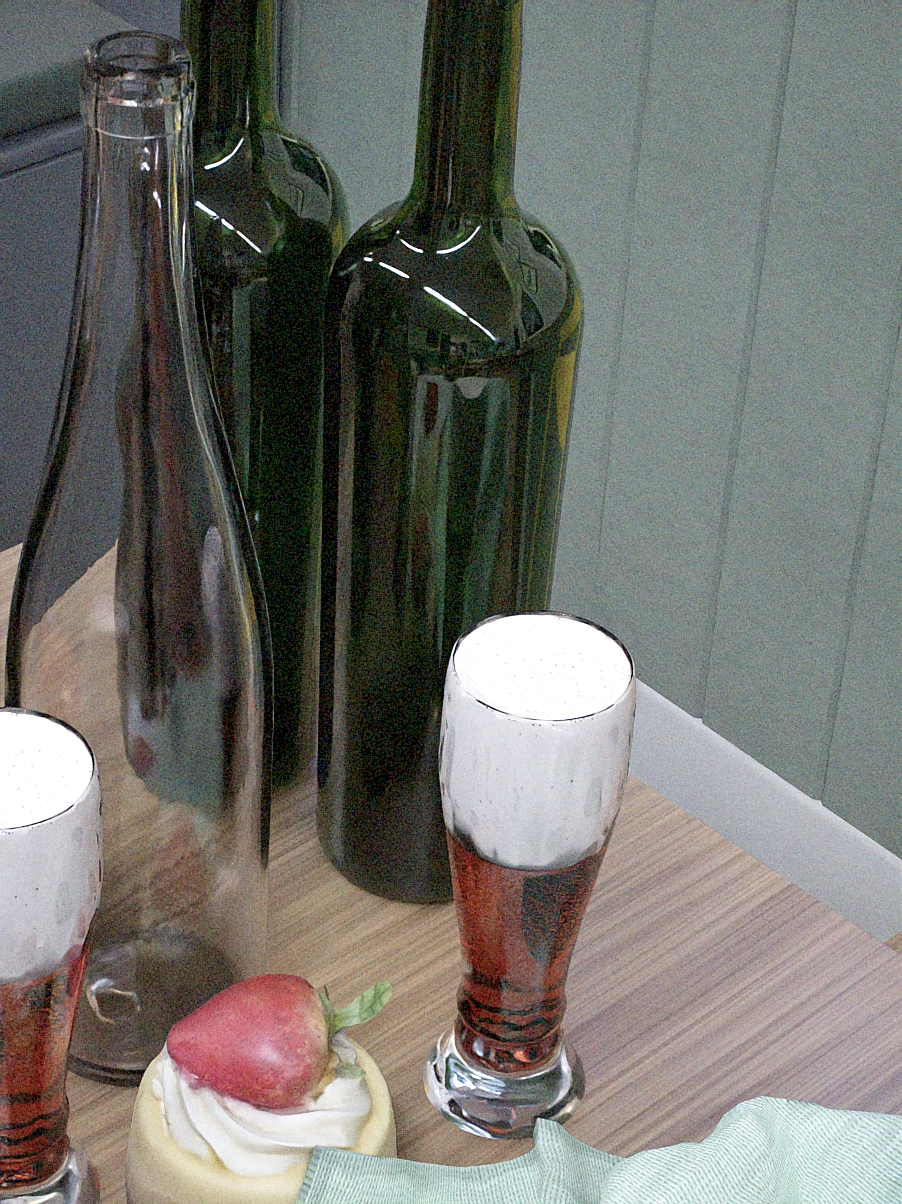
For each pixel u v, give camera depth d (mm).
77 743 818
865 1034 982
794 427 1989
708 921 1020
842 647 2035
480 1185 914
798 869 2148
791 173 1907
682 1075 962
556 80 2039
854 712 2047
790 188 1913
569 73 2027
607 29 1984
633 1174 850
